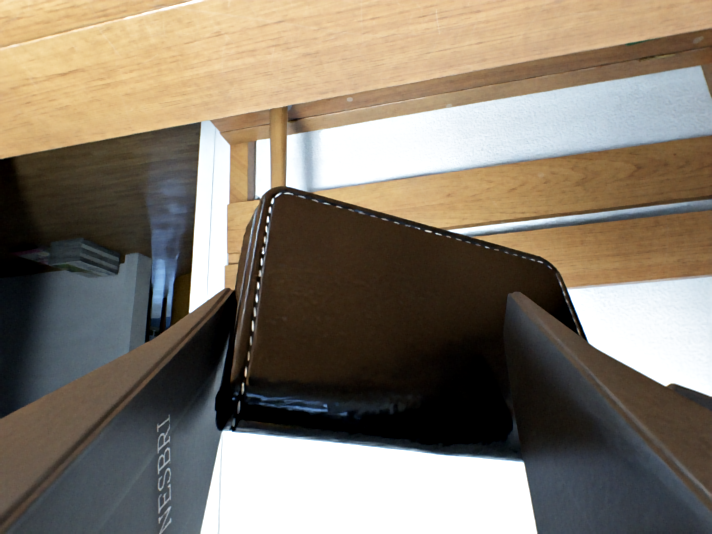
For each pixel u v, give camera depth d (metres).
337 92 0.432
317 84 0.420
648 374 0.762
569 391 0.075
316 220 0.117
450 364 0.104
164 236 2.757
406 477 0.800
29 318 3.073
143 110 0.444
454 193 0.871
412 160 0.969
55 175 2.003
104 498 0.059
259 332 0.091
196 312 0.093
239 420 0.083
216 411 0.091
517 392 0.098
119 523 0.063
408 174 0.962
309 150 1.033
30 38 0.354
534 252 0.807
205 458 0.091
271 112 0.820
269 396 0.084
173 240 2.828
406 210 0.885
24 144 0.490
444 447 0.096
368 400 0.091
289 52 0.380
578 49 0.391
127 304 2.918
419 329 0.107
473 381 0.104
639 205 0.803
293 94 0.432
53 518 0.050
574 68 0.830
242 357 0.086
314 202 0.121
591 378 0.070
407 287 0.114
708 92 0.870
